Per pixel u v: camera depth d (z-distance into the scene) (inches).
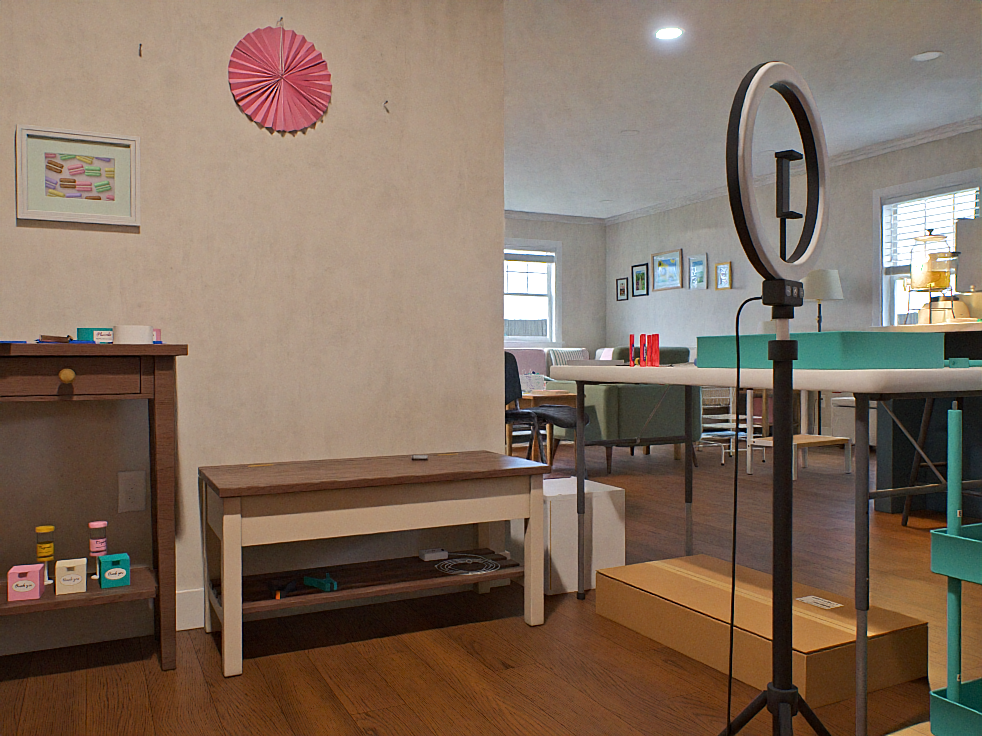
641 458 244.96
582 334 423.53
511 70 206.43
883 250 279.27
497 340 108.23
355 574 91.70
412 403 103.08
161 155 89.95
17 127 82.95
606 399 211.68
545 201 379.36
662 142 275.92
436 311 104.38
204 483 89.74
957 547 56.71
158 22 89.69
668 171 318.93
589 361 98.38
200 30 91.60
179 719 68.48
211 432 92.52
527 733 65.75
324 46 97.75
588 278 424.81
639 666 79.95
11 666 80.41
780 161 38.41
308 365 97.27
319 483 80.01
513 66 203.61
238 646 77.71
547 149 284.75
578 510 101.97
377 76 100.67
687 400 109.20
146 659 82.18
